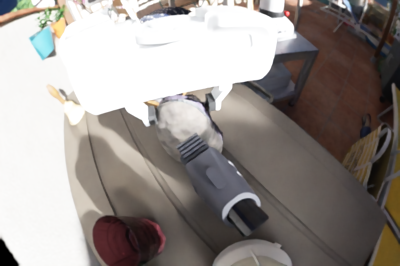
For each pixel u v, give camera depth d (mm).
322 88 1003
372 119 775
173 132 182
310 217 179
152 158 274
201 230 198
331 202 183
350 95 934
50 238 91
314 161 233
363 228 126
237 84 359
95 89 104
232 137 282
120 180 251
